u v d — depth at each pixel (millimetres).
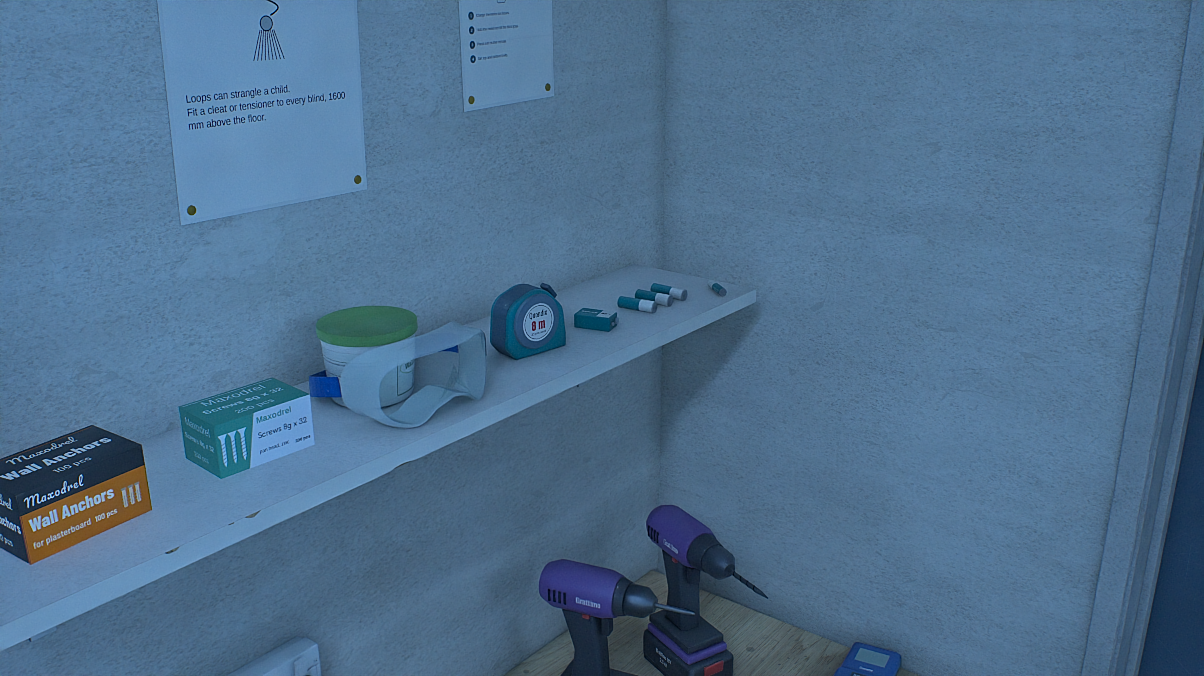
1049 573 1379
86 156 910
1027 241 1288
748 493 1642
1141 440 1257
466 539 1400
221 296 1042
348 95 1111
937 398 1413
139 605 1037
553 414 1492
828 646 1578
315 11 1059
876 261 1415
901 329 1419
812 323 1498
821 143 1419
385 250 1195
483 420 1074
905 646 1541
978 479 1406
